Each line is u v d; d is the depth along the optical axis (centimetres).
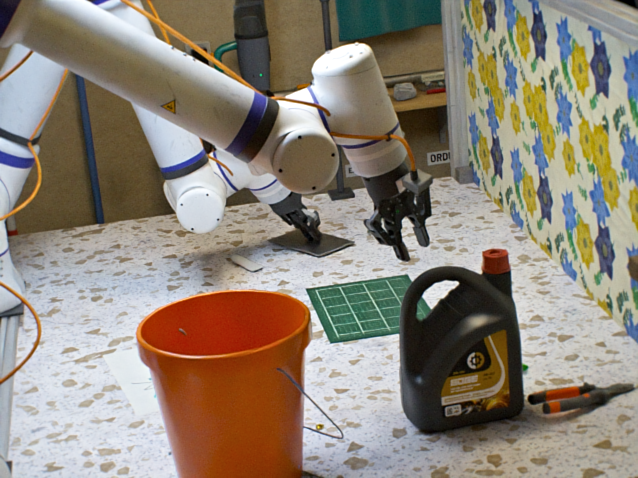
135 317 288.0
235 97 201.3
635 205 245.0
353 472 217.9
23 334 284.7
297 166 203.5
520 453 218.8
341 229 329.2
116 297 300.0
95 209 409.1
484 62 329.3
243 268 310.0
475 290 224.9
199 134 203.1
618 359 248.0
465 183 353.9
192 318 219.3
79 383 259.2
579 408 231.5
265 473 206.2
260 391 200.4
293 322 215.0
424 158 431.1
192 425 202.9
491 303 224.0
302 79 415.7
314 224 312.7
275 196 305.6
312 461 222.5
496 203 335.9
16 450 235.6
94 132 407.7
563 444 220.3
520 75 302.2
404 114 425.5
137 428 239.3
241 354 196.3
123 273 314.0
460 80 349.6
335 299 286.6
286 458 208.0
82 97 398.3
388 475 216.0
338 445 226.8
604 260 265.0
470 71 343.0
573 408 228.7
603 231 263.3
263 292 218.4
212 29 405.7
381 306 280.8
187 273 310.2
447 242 314.0
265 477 206.5
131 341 276.1
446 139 430.7
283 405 204.1
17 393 257.5
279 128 203.0
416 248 312.1
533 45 290.2
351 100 217.4
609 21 236.8
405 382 228.4
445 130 427.3
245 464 204.5
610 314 265.8
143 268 315.9
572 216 280.3
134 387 255.2
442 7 345.8
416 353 226.7
